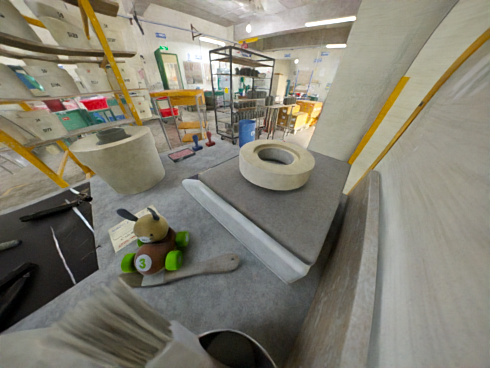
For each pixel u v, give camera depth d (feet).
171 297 0.567
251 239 0.588
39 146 8.350
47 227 0.779
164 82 13.033
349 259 0.502
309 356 0.341
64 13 1.816
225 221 0.730
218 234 0.832
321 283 0.599
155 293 0.574
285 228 0.468
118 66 2.662
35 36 1.796
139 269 0.538
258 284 0.626
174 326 0.205
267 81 22.507
